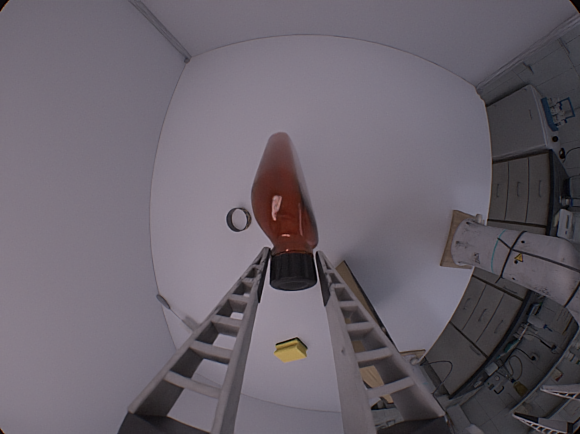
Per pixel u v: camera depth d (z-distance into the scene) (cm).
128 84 19.6
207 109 35.0
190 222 39.7
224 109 34.1
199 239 39.8
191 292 43.5
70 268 14.3
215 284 40.8
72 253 15.4
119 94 18.7
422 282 30.5
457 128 23.3
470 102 20.0
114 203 28.3
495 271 14.0
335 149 31.1
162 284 46.7
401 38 18.5
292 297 36.9
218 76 33.1
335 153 31.3
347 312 5.6
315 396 42.5
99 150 19.8
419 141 26.9
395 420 38.7
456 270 28.0
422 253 29.9
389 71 25.0
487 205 23.8
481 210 24.4
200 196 38.1
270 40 28.8
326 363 38.5
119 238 31.1
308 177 32.9
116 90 17.2
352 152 30.6
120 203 30.5
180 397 36.6
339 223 32.9
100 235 24.3
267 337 40.4
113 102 18.2
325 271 7.8
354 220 32.3
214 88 33.8
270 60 30.1
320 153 31.8
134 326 33.1
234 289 5.9
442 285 29.3
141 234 40.2
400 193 29.6
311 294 36.0
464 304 65.4
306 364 39.8
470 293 63.3
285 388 44.1
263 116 32.8
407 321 32.3
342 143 30.7
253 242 36.8
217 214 37.7
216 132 35.3
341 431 31.0
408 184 29.0
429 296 30.4
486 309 44.3
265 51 29.8
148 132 34.0
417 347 32.3
